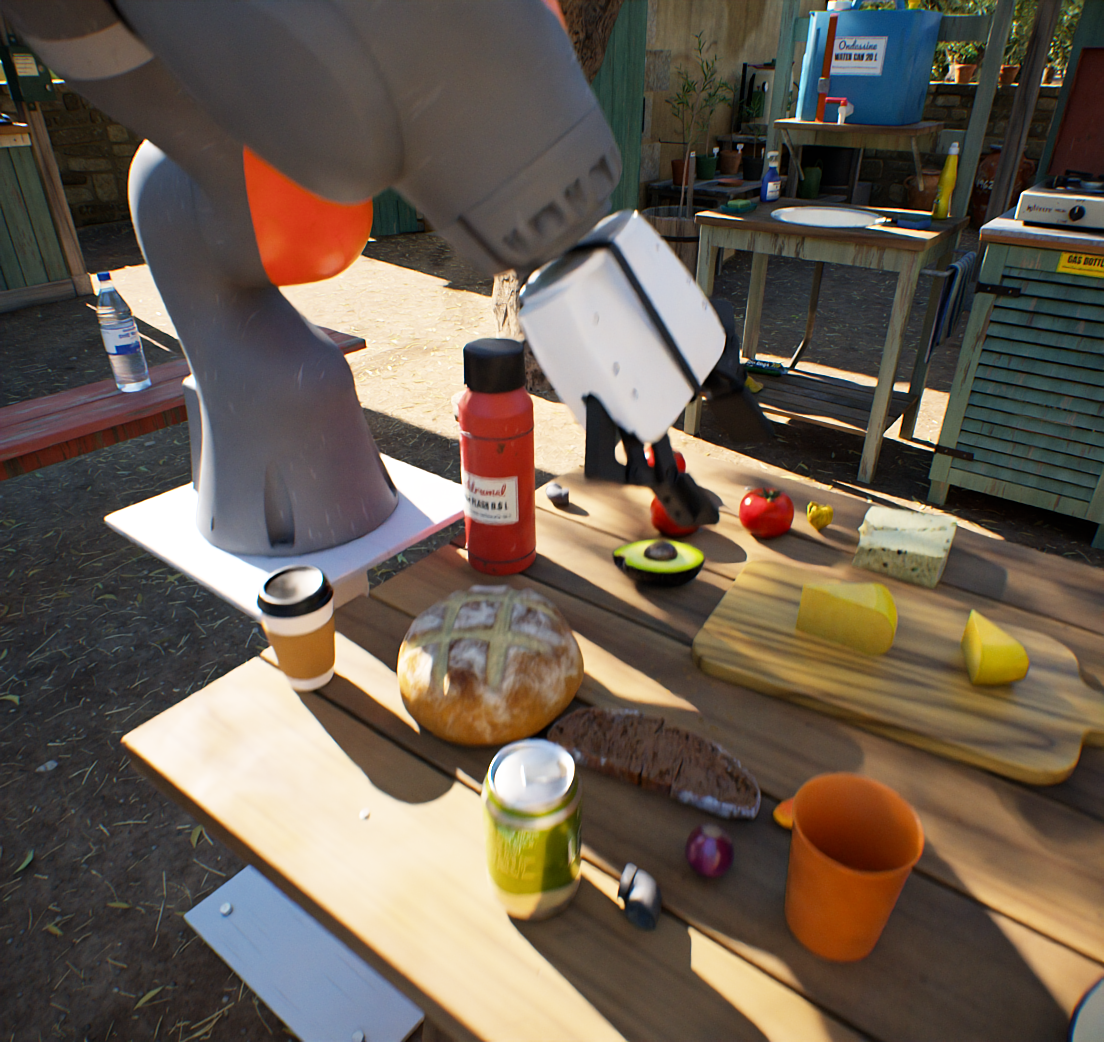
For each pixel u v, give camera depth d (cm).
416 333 424.5
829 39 250.4
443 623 71.1
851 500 108.7
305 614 70.5
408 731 71.6
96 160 670.7
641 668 79.0
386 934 55.1
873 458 273.3
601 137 39.3
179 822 155.4
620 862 60.1
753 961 53.8
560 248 41.0
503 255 40.2
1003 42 244.2
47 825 154.6
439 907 56.9
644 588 90.7
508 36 35.0
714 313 48.1
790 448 303.0
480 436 84.1
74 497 267.8
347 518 93.8
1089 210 214.0
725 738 71.0
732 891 58.0
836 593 77.7
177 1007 125.6
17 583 224.6
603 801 65.0
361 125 33.6
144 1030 122.6
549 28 36.6
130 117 66.1
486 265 41.4
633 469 45.0
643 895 55.3
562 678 69.7
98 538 245.3
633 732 69.6
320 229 78.2
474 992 51.8
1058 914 56.6
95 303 472.5
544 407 337.0
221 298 84.4
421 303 474.7
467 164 37.1
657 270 44.7
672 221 460.3
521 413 83.8
